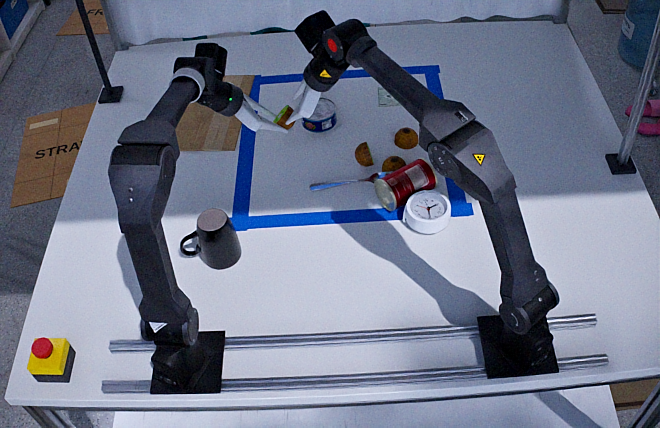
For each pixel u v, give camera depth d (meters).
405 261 1.320
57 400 1.146
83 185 1.521
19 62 3.297
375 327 1.222
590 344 1.164
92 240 1.403
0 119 2.970
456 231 1.364
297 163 1.525
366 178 1.458
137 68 1.830
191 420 1.671
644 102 1.312
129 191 0.909
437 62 1.759
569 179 1.444
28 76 3.196
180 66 1.115
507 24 1.873
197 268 1.337
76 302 1.293
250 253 1.356
